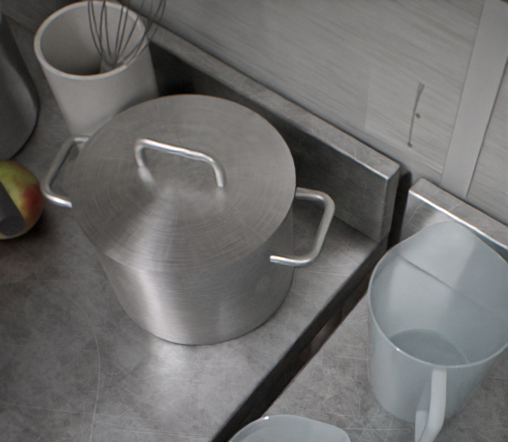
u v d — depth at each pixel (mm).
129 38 658
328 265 740
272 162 621
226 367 691
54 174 642
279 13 636
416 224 687
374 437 666
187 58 716
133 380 683
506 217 656
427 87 596
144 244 584
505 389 688
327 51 635
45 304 714
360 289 921
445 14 532
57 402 673
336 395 682
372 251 750
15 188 699
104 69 673
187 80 740
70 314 710
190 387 682
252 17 661
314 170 722
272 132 638
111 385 681
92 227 592
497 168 617
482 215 646
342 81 652
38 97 822
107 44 663
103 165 613
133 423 666
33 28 855
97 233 590
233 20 680
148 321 675
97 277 728
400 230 771
